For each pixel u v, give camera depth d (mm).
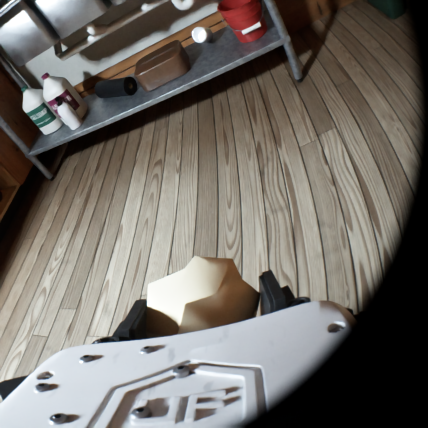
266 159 988
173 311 126
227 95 1437
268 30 1167
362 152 670
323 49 1123
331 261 539
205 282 126
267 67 1360
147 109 1866
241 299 116
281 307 90
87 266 1176
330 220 628
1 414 53
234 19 1175
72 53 1613
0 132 1924
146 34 1700
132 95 1581
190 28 1608
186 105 1621
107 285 1033
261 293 117
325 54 1093
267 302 98
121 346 82
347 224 571
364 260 454
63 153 2130
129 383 60
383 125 646
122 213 1308
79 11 1307
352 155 698
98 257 1182
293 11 1332
